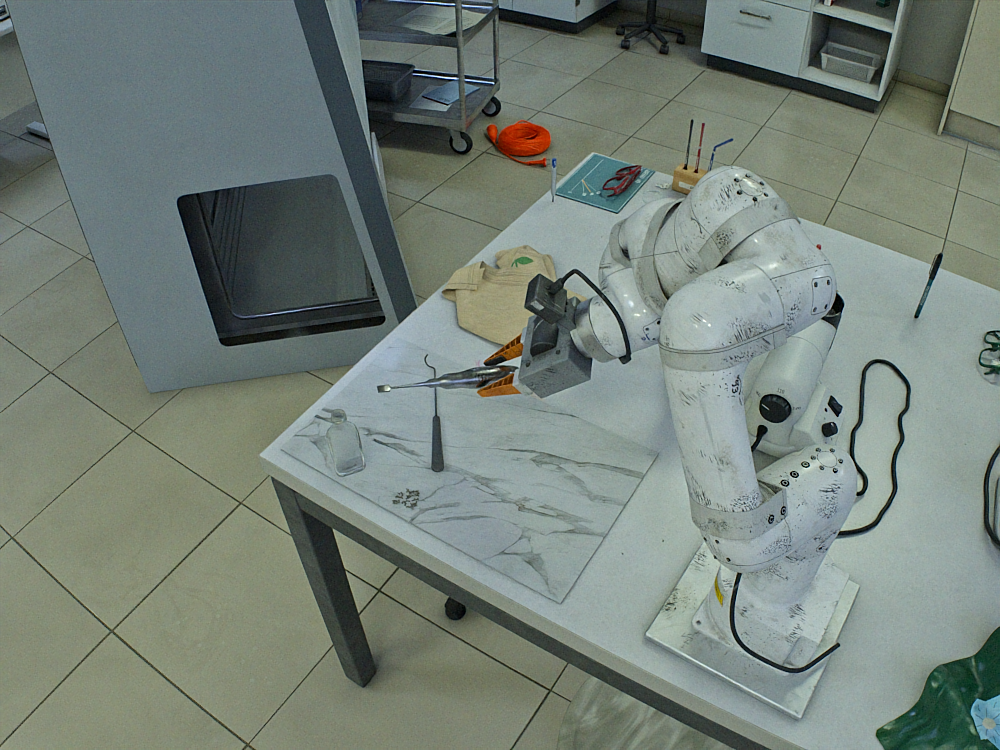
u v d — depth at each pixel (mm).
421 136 3369
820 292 645
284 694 1612
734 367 612
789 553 691
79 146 1704
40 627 1703
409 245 2777
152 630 1713
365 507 1041
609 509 1030
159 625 1723
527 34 4251
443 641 1706
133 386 2291
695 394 628
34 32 1493
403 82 3299
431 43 2903
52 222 2985
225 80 1680
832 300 660
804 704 818
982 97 3203
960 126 3406
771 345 627
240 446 2119
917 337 1270
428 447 1111
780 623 814
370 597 1787
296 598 1784
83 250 2826
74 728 1527
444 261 2705
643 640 897
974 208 2981
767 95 3688
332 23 1641
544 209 1548
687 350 619
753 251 656
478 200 2982
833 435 1079
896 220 2895
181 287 2038
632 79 3794
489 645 1699
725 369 610
